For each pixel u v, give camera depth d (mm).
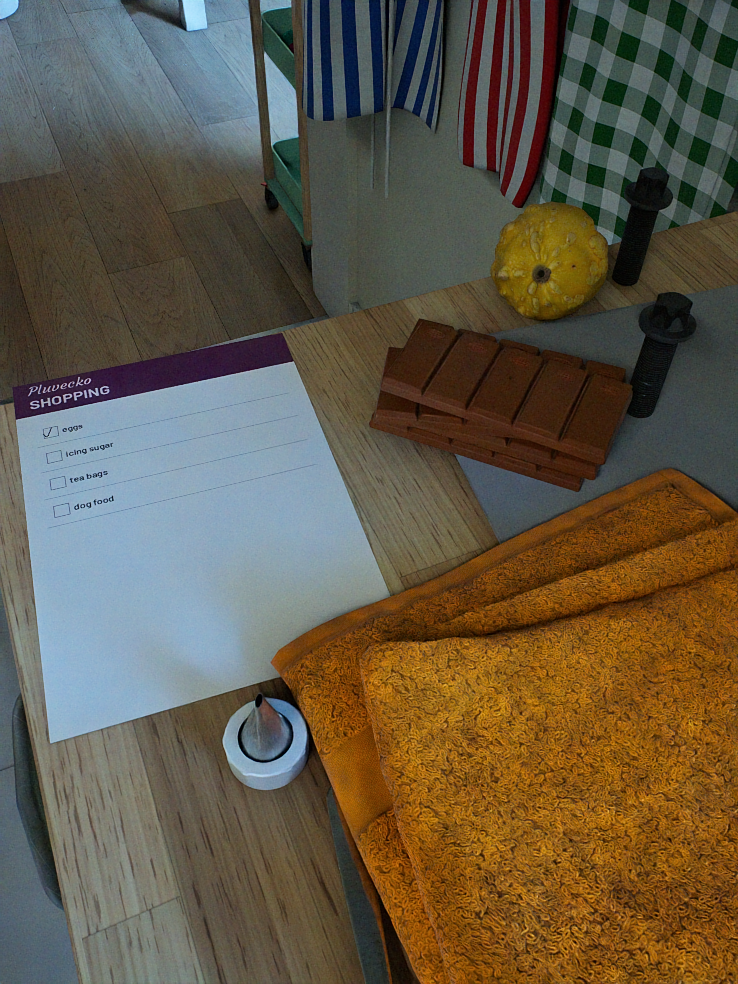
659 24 656
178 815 323
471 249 1238
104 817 322
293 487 424
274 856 314
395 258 1516
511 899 274
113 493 420
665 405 462
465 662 323
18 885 1163
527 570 379
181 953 293
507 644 328
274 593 385
